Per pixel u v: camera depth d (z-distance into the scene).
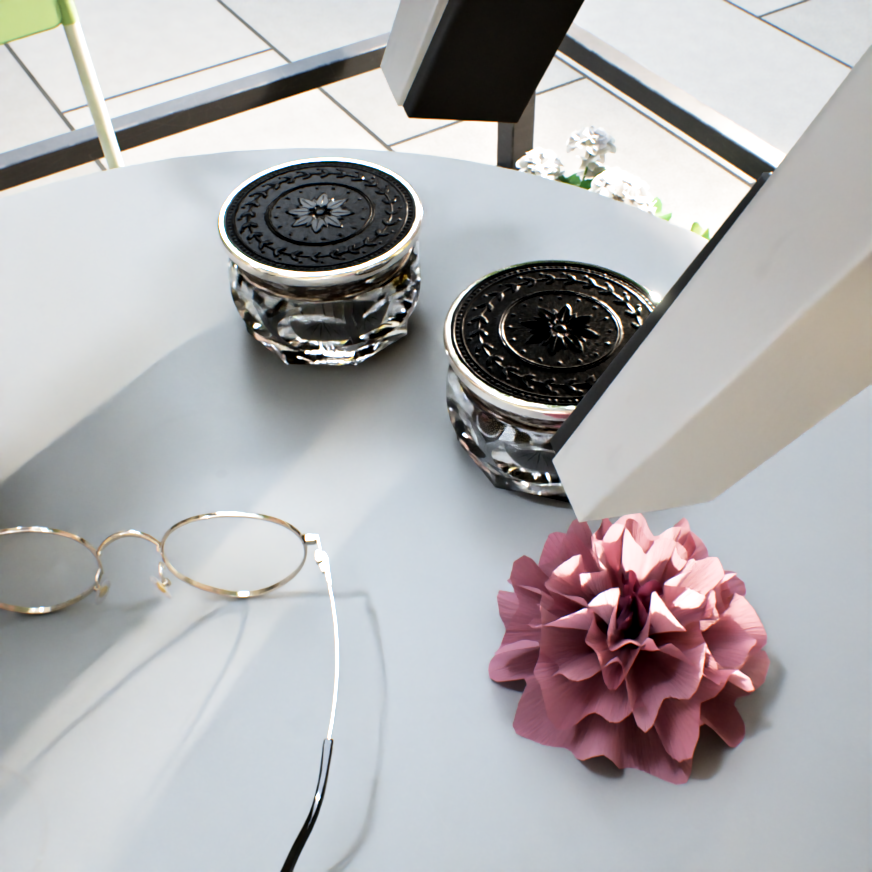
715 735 0.375
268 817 0.357
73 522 0.444
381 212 0.492
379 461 0.464
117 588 0.421
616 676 0.358
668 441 0.080
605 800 0.359
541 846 0.349
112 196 0.603
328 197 0.500
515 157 1.648
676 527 0.385
